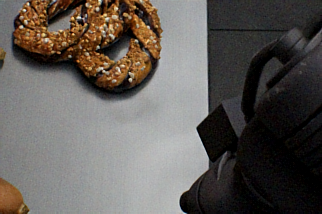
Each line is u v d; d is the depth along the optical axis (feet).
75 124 2.625
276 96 1.049
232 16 6.299
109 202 2.497
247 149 1.188
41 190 2.508
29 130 2.608
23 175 2.530
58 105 2.657
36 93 2.676
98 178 2.535
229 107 1.336
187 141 2.611
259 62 1.147
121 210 2.486
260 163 1.185
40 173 2.536
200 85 2.716
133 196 2.510
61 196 2.501
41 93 2.677
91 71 2.641
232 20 6.280
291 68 1.067
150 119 2.645
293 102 1.040
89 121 2.633
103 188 2.519
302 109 1.038
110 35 2.641
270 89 1.092
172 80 2.721
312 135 1.052
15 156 2.561
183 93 2.698
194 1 2.886
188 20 2.845
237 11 6.325
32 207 2.479
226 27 6.246
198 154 2.590
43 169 2.543
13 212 2.401
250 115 1.236
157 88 2.704
